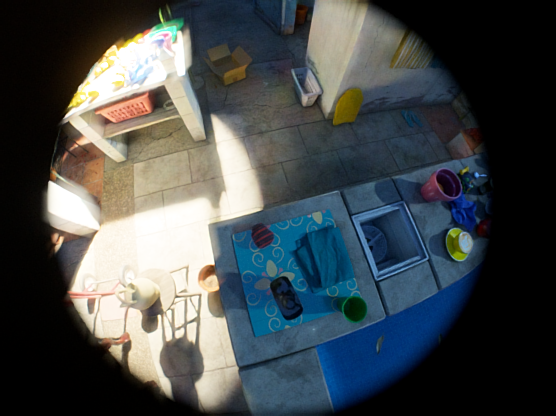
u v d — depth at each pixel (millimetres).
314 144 1974
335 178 1849
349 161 1915
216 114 2083
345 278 682
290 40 2586
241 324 654
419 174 866
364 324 656
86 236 1611
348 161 1915
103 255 1560
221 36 2608
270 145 1960
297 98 2182
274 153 1929
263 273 710
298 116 2092
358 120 2097
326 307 674
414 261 746
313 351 627
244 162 1889
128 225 1657
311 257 719
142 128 2016
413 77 1726
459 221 770
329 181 1837
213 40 2571
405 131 2071
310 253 724
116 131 1542
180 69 1217
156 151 1917
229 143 1959
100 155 1900
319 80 1978
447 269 720
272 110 2113
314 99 2039
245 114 2088
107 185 1784
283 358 622
